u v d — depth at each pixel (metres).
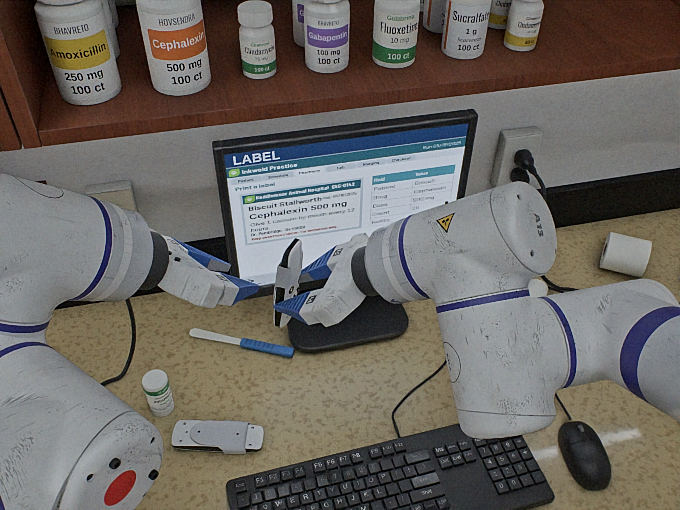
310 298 0.830
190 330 1.168
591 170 1.324
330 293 0.796
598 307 0.692
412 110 1.128
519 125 1.204
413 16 0.727
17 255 0.528
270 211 0.984
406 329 1.180
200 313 1.206
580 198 1.340
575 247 1.341
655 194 1.385
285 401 1.068
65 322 1.188
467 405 0.677
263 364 1.122
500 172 1.231
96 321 1.190
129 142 1.043
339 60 0.747
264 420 1.042
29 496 0.446
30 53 0.686
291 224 1.011
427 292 0.729
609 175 1.346
